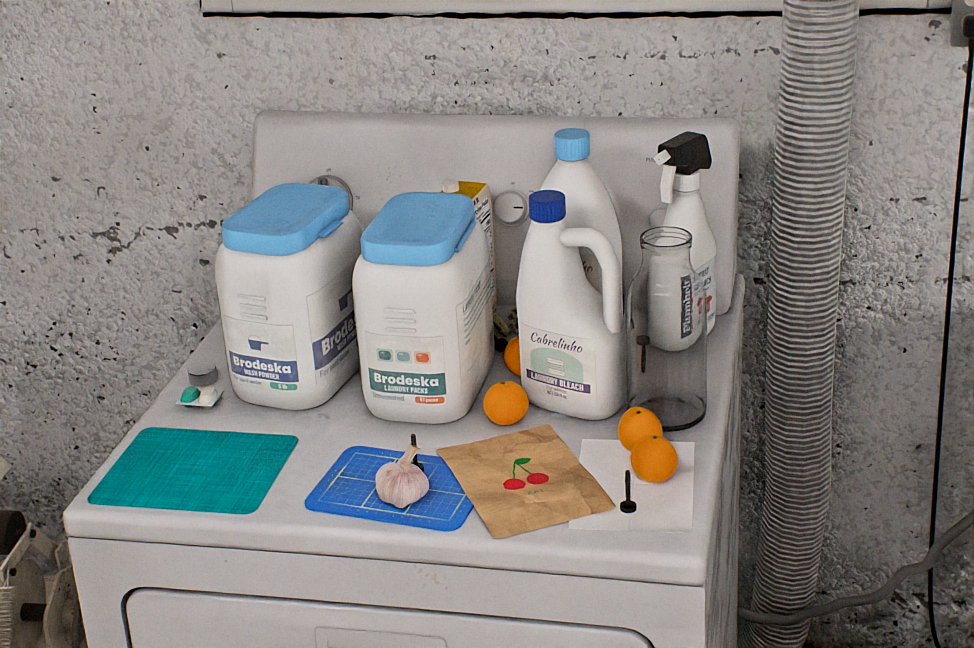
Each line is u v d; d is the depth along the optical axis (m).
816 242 2.267
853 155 2.408
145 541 1.666
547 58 2.430
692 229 1.870
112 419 2.901
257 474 1.712
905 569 2.564
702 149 1.859
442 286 1.709
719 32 2.360
